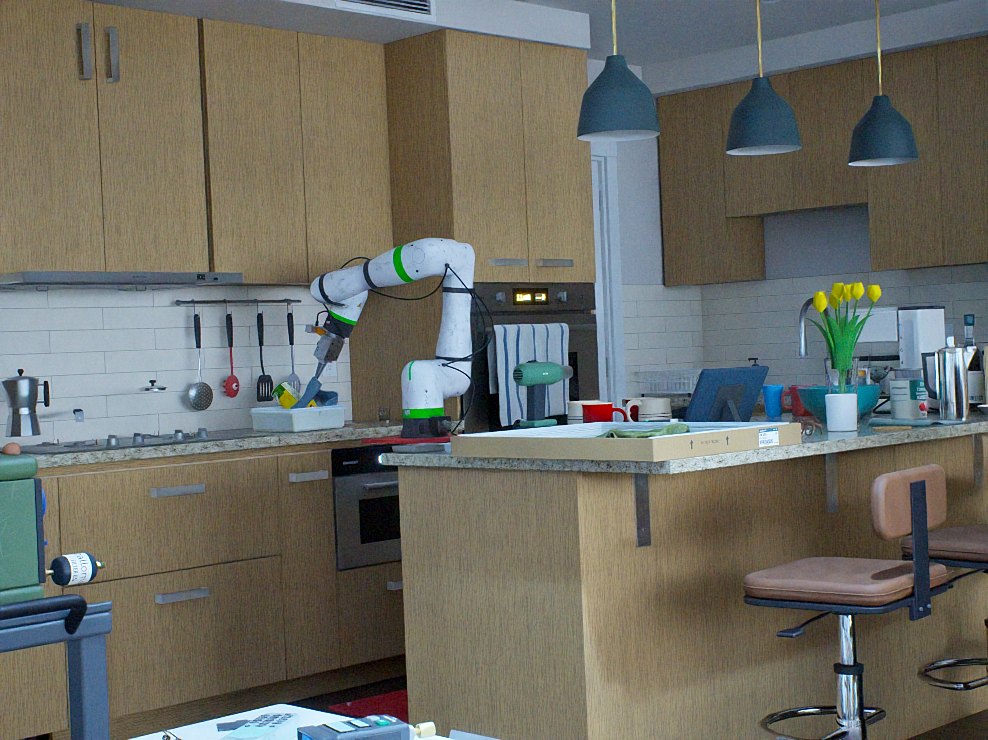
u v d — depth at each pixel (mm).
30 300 5345
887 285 7168
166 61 5400
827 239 7391
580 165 6359
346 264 5483
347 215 5943
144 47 5341
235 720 1886
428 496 3985
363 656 5509
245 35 5635
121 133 5270
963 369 4447
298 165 5786
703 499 3951
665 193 7671
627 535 3744
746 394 4375
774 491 4162
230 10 5419
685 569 3894
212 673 5069
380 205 6059
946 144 6610
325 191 5872
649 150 7667
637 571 3767
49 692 4669
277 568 5258
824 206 7039
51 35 5100
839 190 6981
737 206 7372
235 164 5590
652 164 7680
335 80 5918
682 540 3889
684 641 3885
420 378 5173
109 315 5554
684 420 4271
